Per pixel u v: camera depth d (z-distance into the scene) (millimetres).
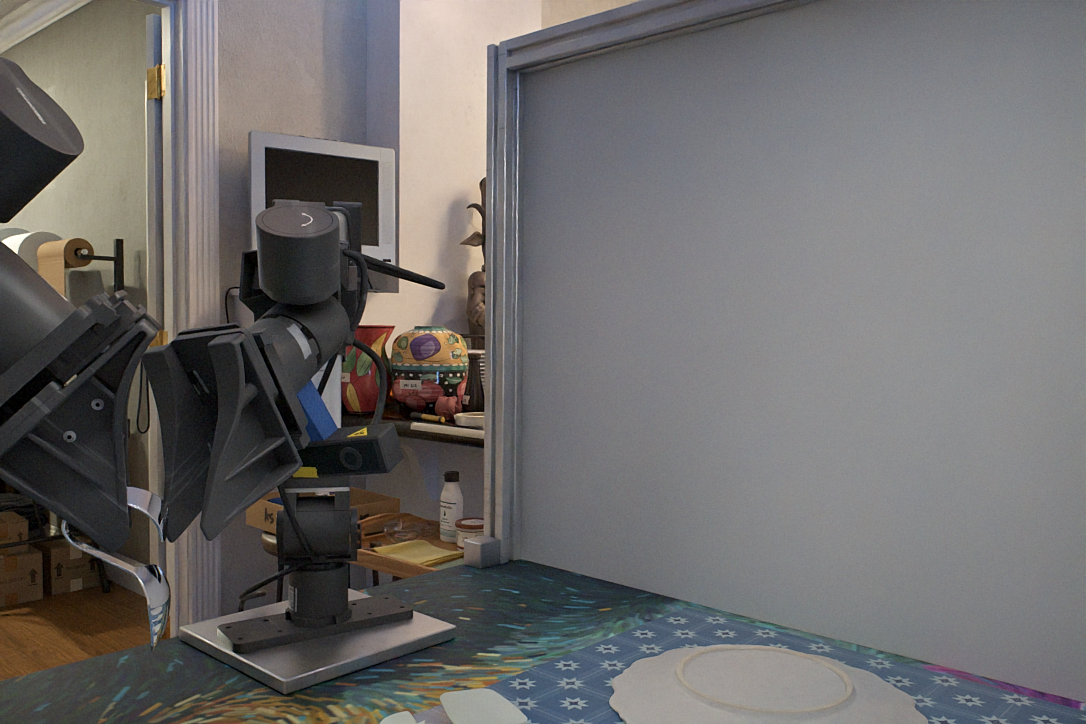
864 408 966
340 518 929
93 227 4091
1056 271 839
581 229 1228
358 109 2895
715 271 1087
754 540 1060
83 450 464
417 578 1216
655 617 1063
